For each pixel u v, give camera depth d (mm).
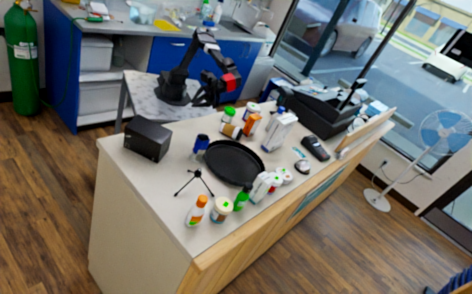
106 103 2414
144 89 1550
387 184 3369
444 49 2740
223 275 1338
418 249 2776
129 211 1028
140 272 1103
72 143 2217
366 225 2769
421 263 2630
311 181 1355
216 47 1255
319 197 2196
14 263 1453
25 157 1960
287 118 1360
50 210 1736
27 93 2133
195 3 2952
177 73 1491
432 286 2447
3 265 1430
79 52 1881
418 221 3170
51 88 2353
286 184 1266
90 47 2031
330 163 1558
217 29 2761
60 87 2221
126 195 1011
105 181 1101
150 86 1597
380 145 3314
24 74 2037
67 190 1883
